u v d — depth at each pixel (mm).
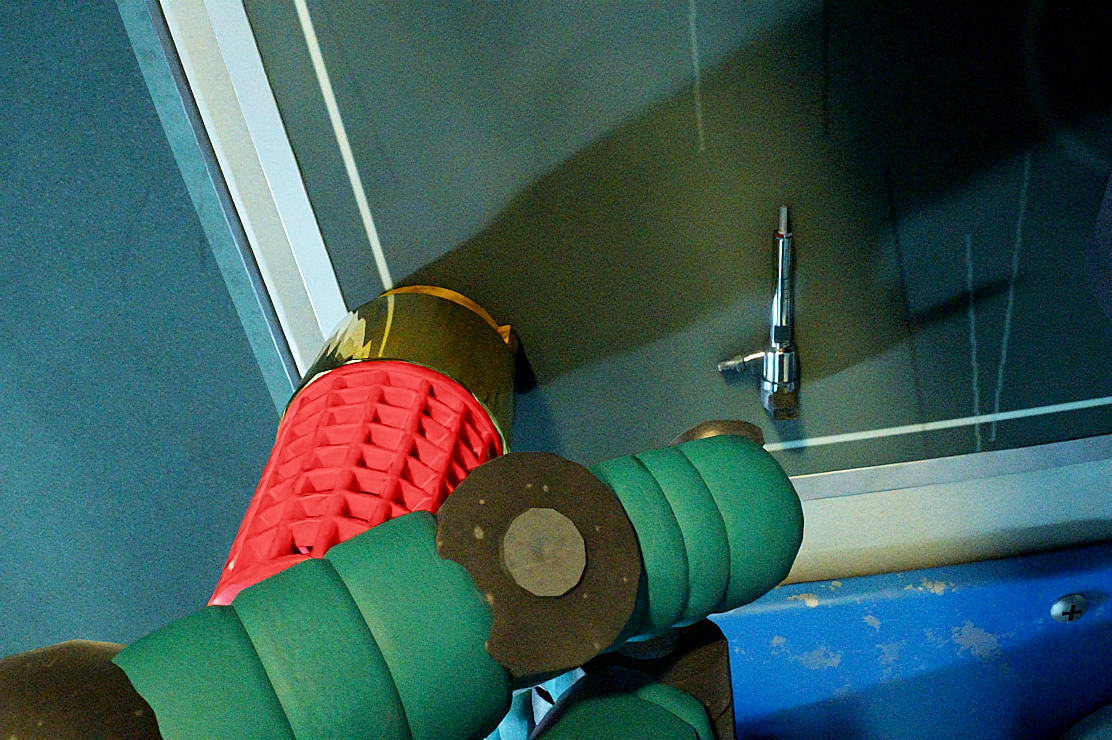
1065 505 223
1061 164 182
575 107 180
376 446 141
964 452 216
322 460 141
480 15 173
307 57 178
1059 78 174
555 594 53
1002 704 244
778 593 234
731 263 195
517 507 55
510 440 176
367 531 53
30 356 1258
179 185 1129
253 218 195
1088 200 185
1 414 1308
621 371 209
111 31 1040
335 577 50
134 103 1081
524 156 185
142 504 1378
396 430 145
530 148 184
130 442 1322
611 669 67
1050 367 204
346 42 176
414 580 50
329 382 160
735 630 234
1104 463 217
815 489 223
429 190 190
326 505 131
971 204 187
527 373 210
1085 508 224
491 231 193
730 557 61
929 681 241
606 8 171
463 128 183
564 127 182
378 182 189
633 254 195
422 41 175
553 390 212
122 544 1418
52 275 1196
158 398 1283
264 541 127
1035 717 247
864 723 249
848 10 170
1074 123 178
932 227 190
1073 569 222
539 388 212
